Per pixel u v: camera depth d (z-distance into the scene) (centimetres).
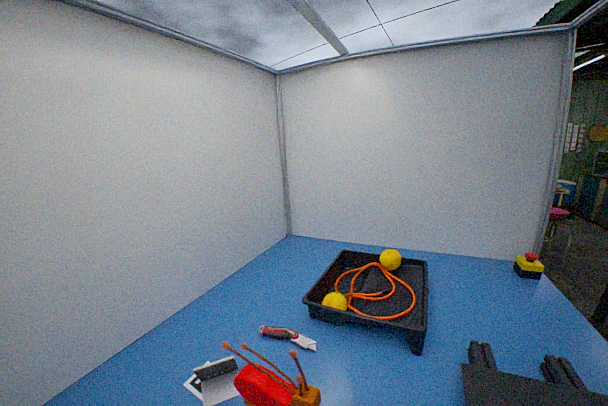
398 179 88.3
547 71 53.8
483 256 78.2
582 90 288.4
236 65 77.2
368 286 65.5
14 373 28.9
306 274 82.3
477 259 77.8
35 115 31.2
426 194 84.2
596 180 280.9
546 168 60.8
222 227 79.4
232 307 65.3
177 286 62.9
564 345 37.3
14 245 29.9
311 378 41.1
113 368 41.8
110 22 39.3
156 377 40.7
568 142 317.7
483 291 59.7
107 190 44.4
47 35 30.5
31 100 30.3
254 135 91.2
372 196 95.6
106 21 38.6
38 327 32.7
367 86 83.8
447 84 69.8
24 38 27.8
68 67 34.4
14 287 29.8
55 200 35.4
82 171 39.4
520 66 57.1
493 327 46.3
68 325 37.2
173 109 57.6
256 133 92.2
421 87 74.4
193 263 68.3
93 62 38.2
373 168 92.2
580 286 159.7
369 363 43.2
